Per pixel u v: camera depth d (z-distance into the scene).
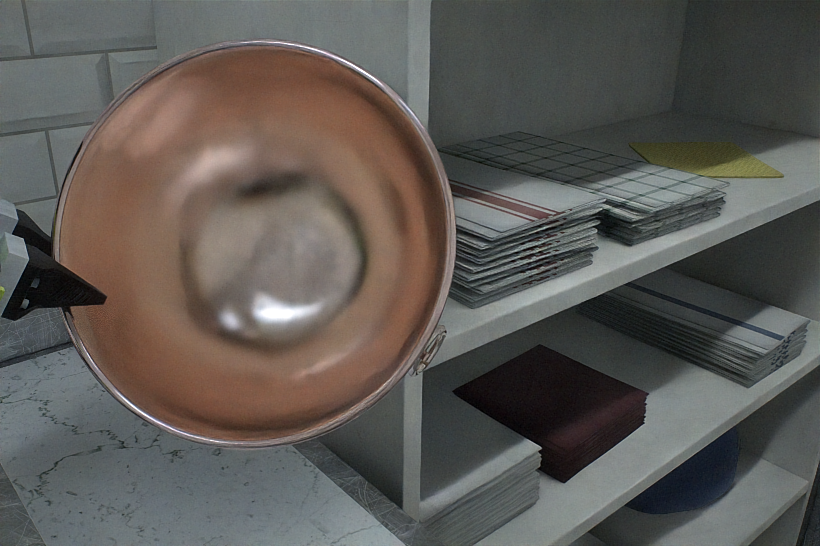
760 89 1.426
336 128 0.570
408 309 0.555
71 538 0.601
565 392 1.111
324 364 0.579
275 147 0.594
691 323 1.295
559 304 0.759
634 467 1.041
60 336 0.880
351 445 0.744
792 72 1.374
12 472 0.674
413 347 0.461
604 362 1.300
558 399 1.094
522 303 0.726
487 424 0.981
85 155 0.495
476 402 1.091
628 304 1.365
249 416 0.522
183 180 0.582
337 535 0.607
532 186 0.822
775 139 1.346
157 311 0.568
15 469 0.677
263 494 0.651
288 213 0.617
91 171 0.506
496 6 1.166
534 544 0.906
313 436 0.460
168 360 0.548
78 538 0.601
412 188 0.551
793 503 1.518
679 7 1.477
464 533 0.882
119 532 0.607
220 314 0.601
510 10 1.187
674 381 1.246
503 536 0.918
